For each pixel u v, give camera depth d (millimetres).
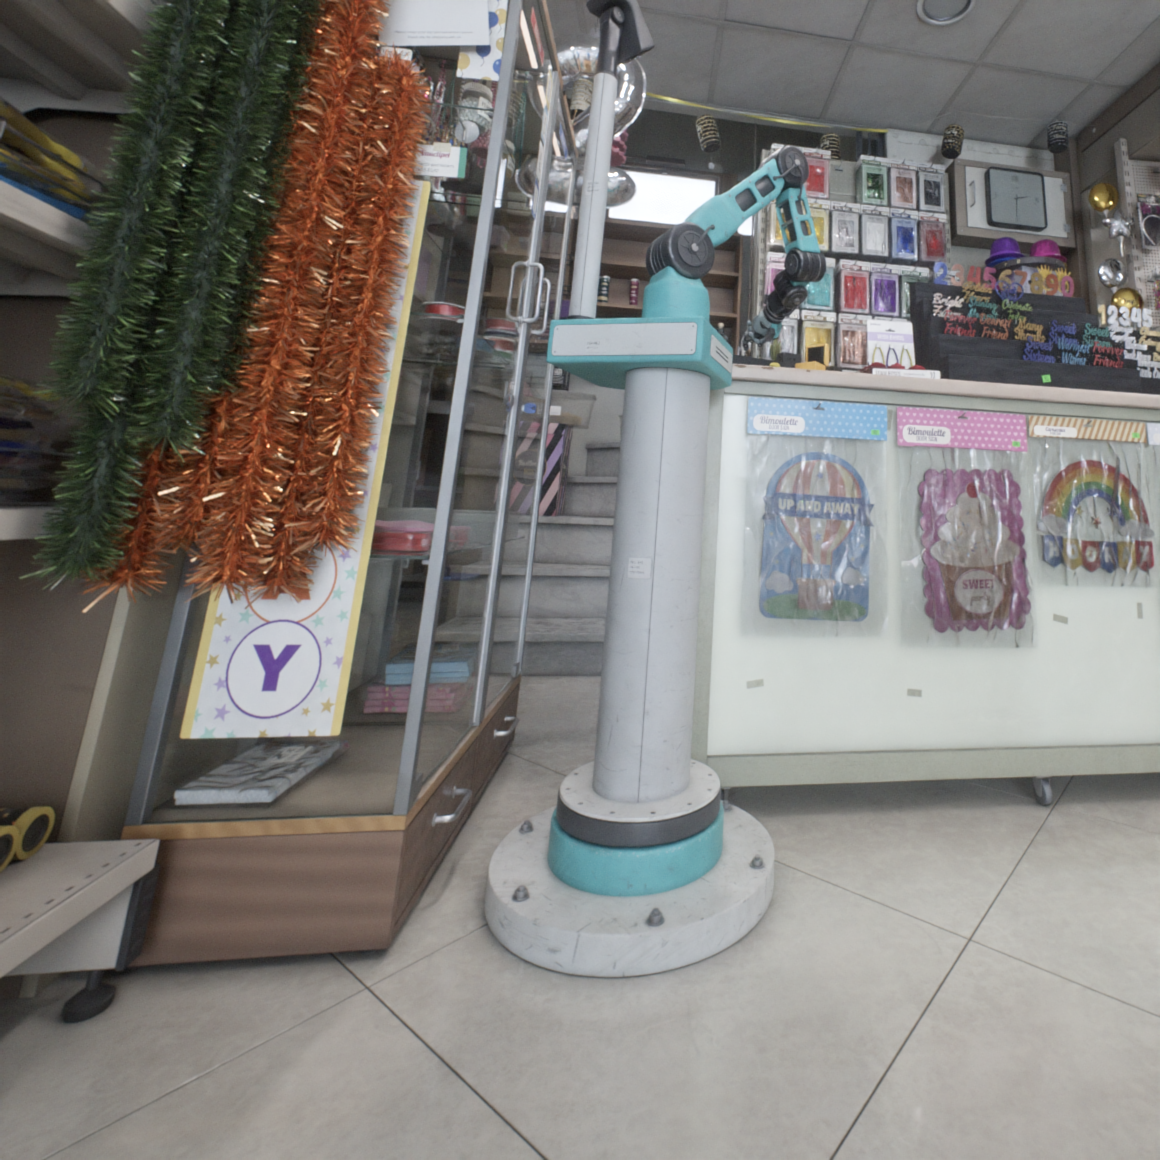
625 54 1487
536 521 1806
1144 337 1963
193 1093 678
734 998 838
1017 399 1637
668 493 1167
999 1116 685
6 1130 632
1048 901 1078
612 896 964
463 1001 817
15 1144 619
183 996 809
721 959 910
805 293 1615
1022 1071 742
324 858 899
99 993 783
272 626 937
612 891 967
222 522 853
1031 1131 669
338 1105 671
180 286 831
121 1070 702
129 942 792
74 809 844
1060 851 1245
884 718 1430
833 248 3037
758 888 1002
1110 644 1559
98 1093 675
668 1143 643
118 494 772
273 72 956
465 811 1261
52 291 940
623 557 1152
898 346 1848
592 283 1297
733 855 1092
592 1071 722
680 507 1173
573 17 2766
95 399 765
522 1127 654
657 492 1164
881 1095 705
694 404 1229
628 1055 745
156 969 853
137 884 804
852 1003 837
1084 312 2034
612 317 4022
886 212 3124
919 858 1201
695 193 4367
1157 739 1528
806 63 3001
